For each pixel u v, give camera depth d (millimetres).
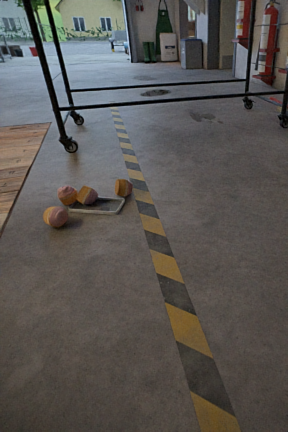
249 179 1022
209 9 3833
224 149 1289
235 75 3441
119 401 405
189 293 574
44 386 424
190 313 531
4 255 679
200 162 1161
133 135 1484
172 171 1088
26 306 549
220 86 2849
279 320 517
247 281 601
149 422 383
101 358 459
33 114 1920
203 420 383
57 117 1174
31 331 503
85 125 1664
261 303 551
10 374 440
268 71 2619
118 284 597
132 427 379
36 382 429
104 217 818
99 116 1846
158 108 2022
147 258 666
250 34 1713
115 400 406
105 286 592
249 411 393
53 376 436
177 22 5288
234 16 3956
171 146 1331
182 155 1230
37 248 700
